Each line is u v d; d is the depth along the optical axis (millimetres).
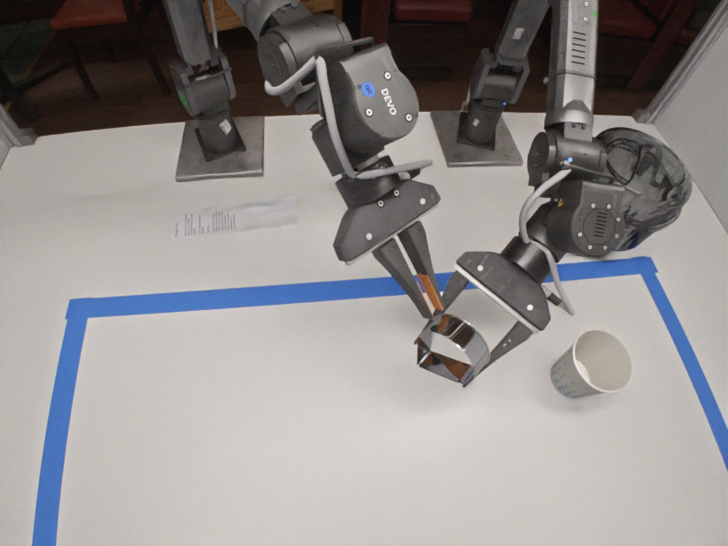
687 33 2040
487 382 557
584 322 616
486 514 469
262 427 507
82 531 422
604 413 542
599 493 485
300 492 470
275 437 502
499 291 444
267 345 564
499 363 573
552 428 528
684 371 581
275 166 741
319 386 540
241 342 564
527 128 852
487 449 510
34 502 431
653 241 714
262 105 2034
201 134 697
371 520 459
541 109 2188
